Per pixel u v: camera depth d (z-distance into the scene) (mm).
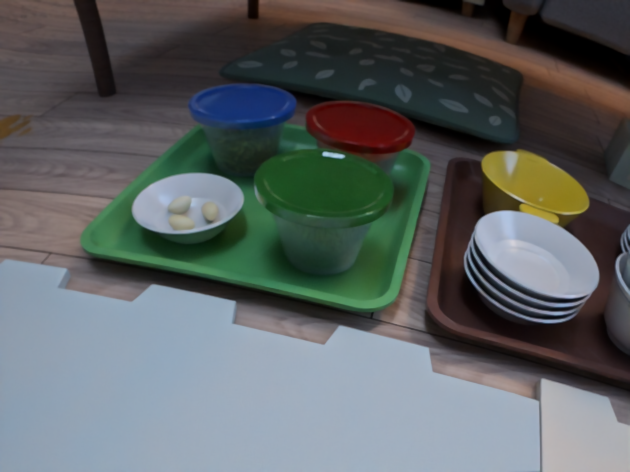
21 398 234
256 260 335
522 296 300
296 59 504
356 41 573
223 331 285
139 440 236
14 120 419
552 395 309
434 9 1085
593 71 1000
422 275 364
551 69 883
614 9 797
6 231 315
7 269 281
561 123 653
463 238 399
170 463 233
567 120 671
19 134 401
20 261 288
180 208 332
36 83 484
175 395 254
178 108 466
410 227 361
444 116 491
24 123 417
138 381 255
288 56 509
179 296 294
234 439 247
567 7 822
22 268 284
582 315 374
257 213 367
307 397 270
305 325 313
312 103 517
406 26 869
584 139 634
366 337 304
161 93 487
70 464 221
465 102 508
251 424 254
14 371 241
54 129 414
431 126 535
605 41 872
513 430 286
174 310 287
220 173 392
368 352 297
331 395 274
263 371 274
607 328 369
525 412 296
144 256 293
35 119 425
